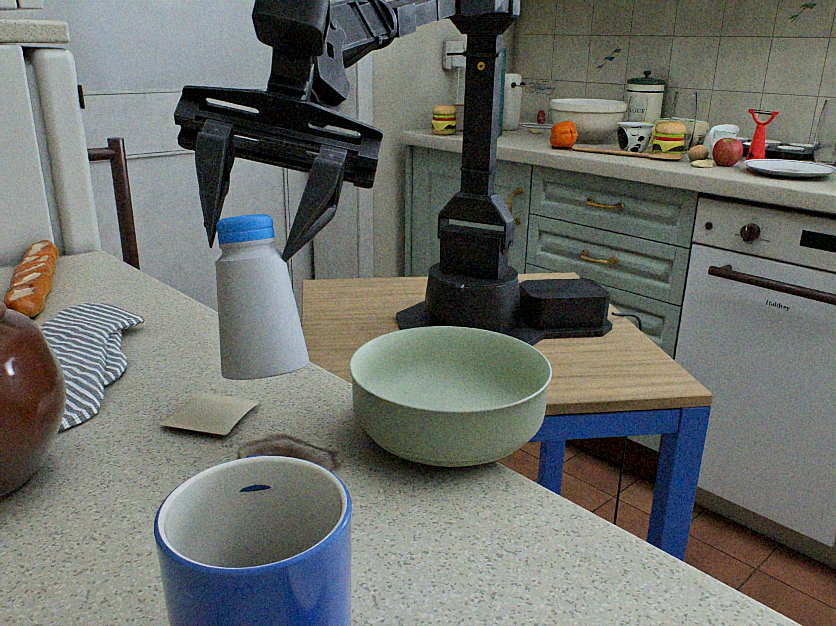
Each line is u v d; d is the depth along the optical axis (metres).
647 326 1.902
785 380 1.658
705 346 1.783
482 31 0.881
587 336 1.000
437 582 0.397
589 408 0.825
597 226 1.942
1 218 0.914
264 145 0.569
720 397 1.785
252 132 0.530
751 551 1.818
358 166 0.558
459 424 0.467
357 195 2.386
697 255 1.743
